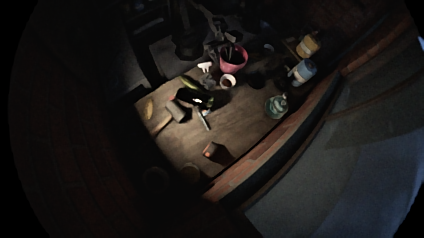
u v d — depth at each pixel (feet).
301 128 1.288
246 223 0.680
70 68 0.871
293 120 1.780
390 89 0.416
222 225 0.632
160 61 2.650
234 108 2.109
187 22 2.172
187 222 0.871
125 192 1.098
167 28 5.962
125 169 1.436
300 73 2.093
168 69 2.624
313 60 2.914
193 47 2.567
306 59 1.986
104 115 1.633
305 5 4.618
